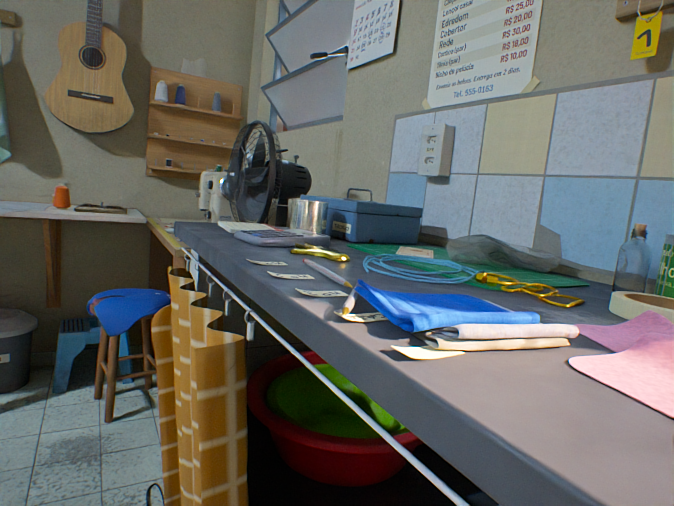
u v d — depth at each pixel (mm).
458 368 251
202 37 2111
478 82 899
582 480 153
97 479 1300
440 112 995
